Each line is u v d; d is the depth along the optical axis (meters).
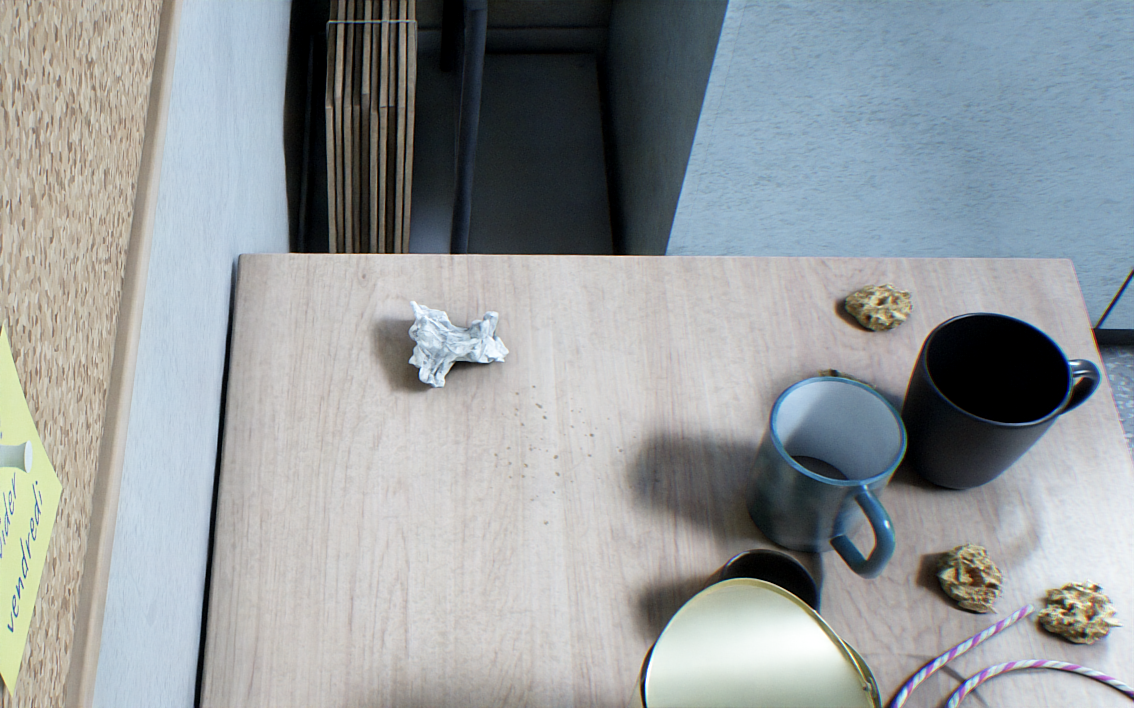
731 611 0.815
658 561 1.023
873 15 1.473
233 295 1.217
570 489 1.060
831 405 0.999
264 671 1.003
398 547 1.046
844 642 0.811
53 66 0.495
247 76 1.305
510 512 1.054
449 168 2.182
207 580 1.068
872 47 1.505
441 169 2.183
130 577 0.736
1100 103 1.541
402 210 1.885
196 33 0.952
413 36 1.737
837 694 0.798
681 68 1.702
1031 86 1.530
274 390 1.129
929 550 1.011
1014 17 1.461
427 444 1.091
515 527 1.047
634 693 0.824
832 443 1.027
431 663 0.996
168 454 0.860
